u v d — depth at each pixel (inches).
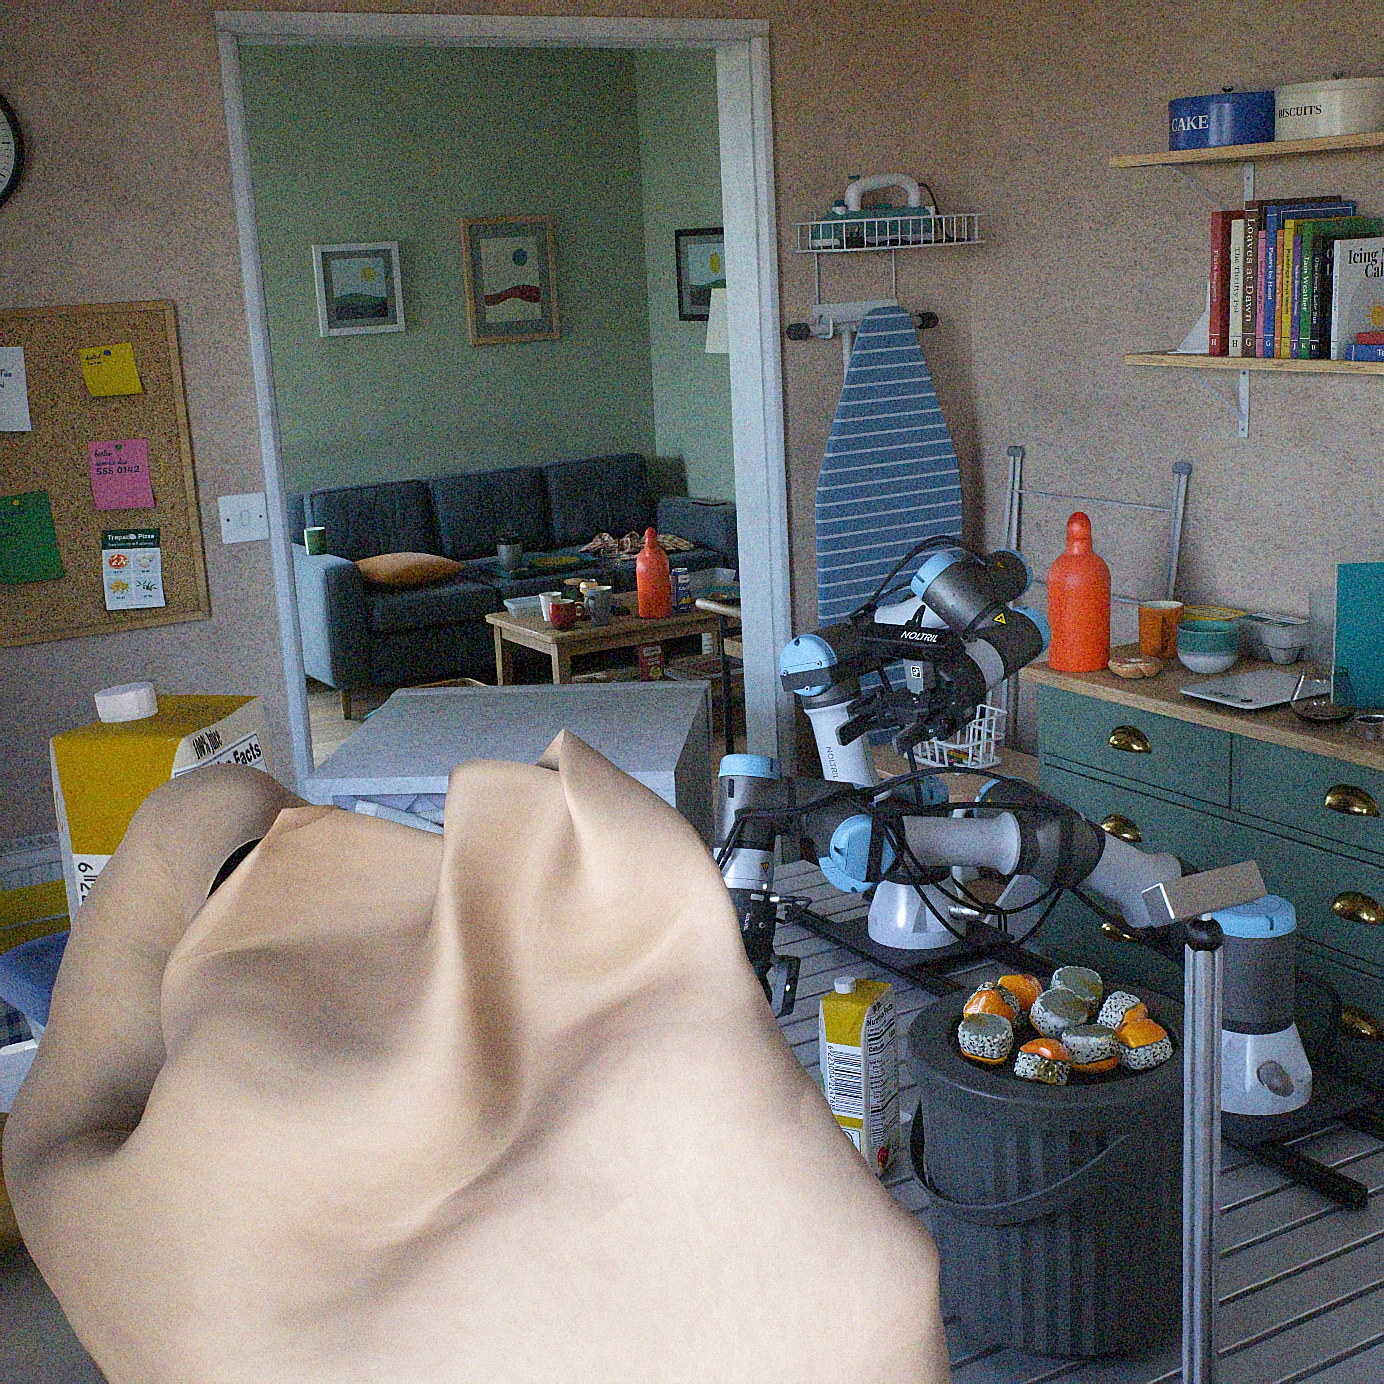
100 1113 21.92
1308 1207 71.58
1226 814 124.43
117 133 125.62
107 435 128.20
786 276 154.43
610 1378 17.15
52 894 124.74
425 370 311.15
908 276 160.73
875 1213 18.20
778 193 152.65
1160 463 148.43
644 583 255.59
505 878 19.47
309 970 19.44
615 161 322.32
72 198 124.87
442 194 307.38
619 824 18.80
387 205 302.94
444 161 306.58
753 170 151.04
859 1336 17.74
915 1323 18.19
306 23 130.06
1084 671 134.86
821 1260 17.68
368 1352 17.20
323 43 134.99
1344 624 120.21
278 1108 17.71
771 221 151.95
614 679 269.98
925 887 95.95
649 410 334.21
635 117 322.82
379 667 279.62
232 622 135.45
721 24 146.53
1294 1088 76.84
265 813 21.30
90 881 26.86
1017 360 160.75
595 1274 17.40
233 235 130.69
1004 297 160.86
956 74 159.62
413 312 308.33
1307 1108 77.11
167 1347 17.57
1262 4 132.99
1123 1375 61.86
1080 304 153.16
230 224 130.45
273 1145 17.60
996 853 74.45
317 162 295.91
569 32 140.36
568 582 265.77
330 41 133.93
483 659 288.24
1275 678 127.43
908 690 81.98
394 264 304.22
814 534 160.40
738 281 155.42
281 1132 17.63
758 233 152.13
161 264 128.54
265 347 132.61
